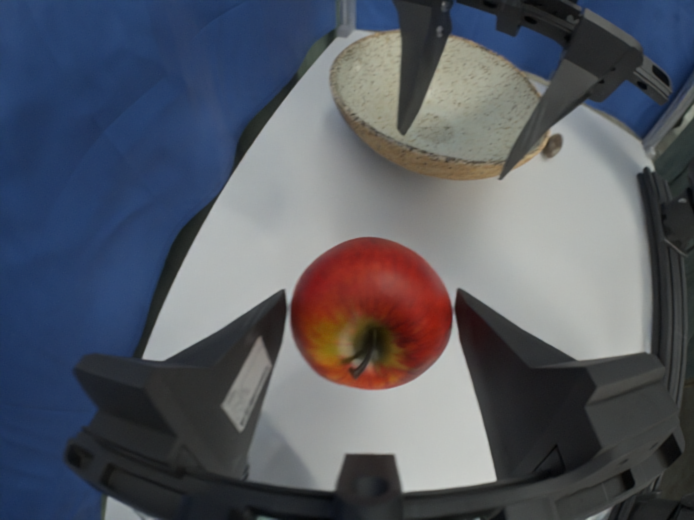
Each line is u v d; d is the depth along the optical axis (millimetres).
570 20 81
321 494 54
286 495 54
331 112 349
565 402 53
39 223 123
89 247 175
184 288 270
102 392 52
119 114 158
